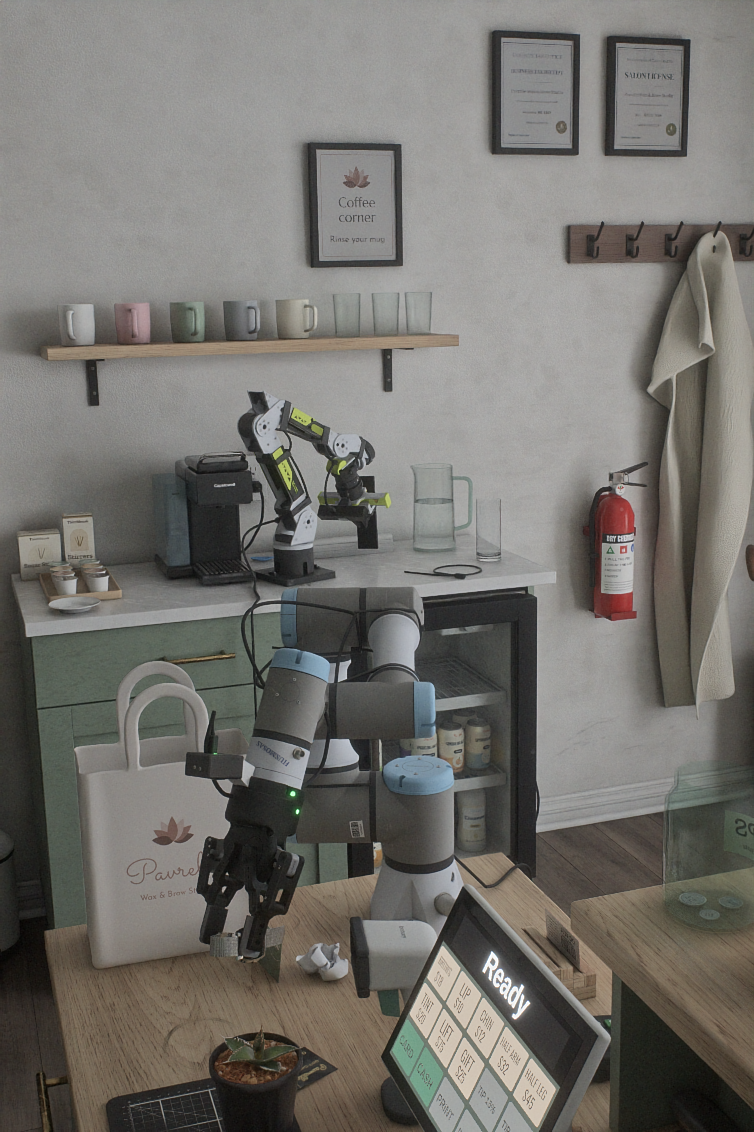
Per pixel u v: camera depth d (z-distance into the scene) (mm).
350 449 3015
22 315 2996
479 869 1773
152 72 2986
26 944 3121
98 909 1514
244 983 1492
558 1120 916
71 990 1485
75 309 2895
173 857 1530
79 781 1487
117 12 2936
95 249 3021
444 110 3230
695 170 3490
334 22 3100
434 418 3381
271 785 1266
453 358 3366
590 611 3650
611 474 3508
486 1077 1005
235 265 3135
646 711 3777
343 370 3275
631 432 3581
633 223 3460
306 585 2906
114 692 2727
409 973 1200
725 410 3488
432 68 3199
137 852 1516
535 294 3407
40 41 2896
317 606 1539
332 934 1602
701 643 3595
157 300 3090
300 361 3234
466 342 3370
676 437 3599
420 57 3184
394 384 3327
